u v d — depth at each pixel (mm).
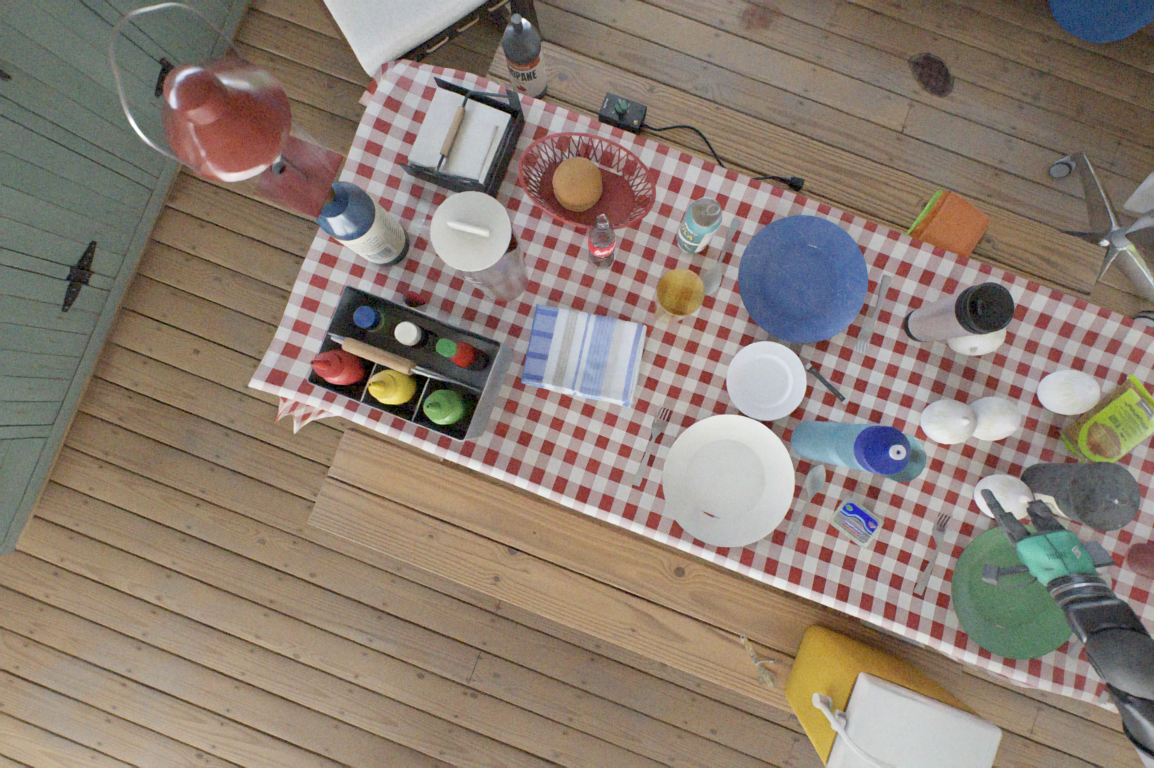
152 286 1613
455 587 1568
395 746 1549
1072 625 541
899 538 827
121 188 1427
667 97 1180
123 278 1526
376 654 1561
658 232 850
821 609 1151
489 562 1136
